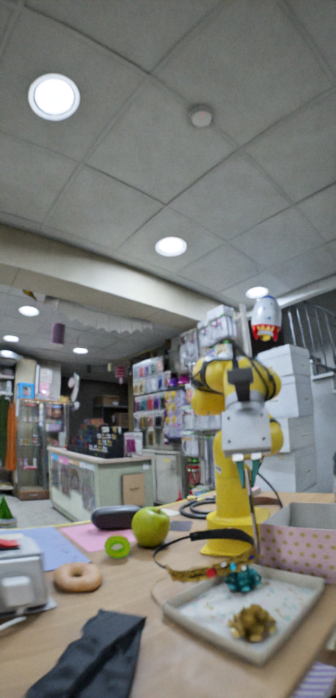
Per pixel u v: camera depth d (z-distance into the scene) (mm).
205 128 1050
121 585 357
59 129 1000
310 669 143
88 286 1931
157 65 742
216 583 347
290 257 2117
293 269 2298
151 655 191
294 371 1690
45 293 1980
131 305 2274
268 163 1231
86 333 3790
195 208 1616
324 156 1123
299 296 2629
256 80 778
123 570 413
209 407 728
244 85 810
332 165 1171
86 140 1087
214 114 970
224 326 2330
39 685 114
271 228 1777
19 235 1647
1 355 3909
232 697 121
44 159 1162
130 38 622
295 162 1199
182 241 1943
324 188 1350
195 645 206
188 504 859
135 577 387
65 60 676
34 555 294
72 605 285
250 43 620
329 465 2173
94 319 2273
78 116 948
